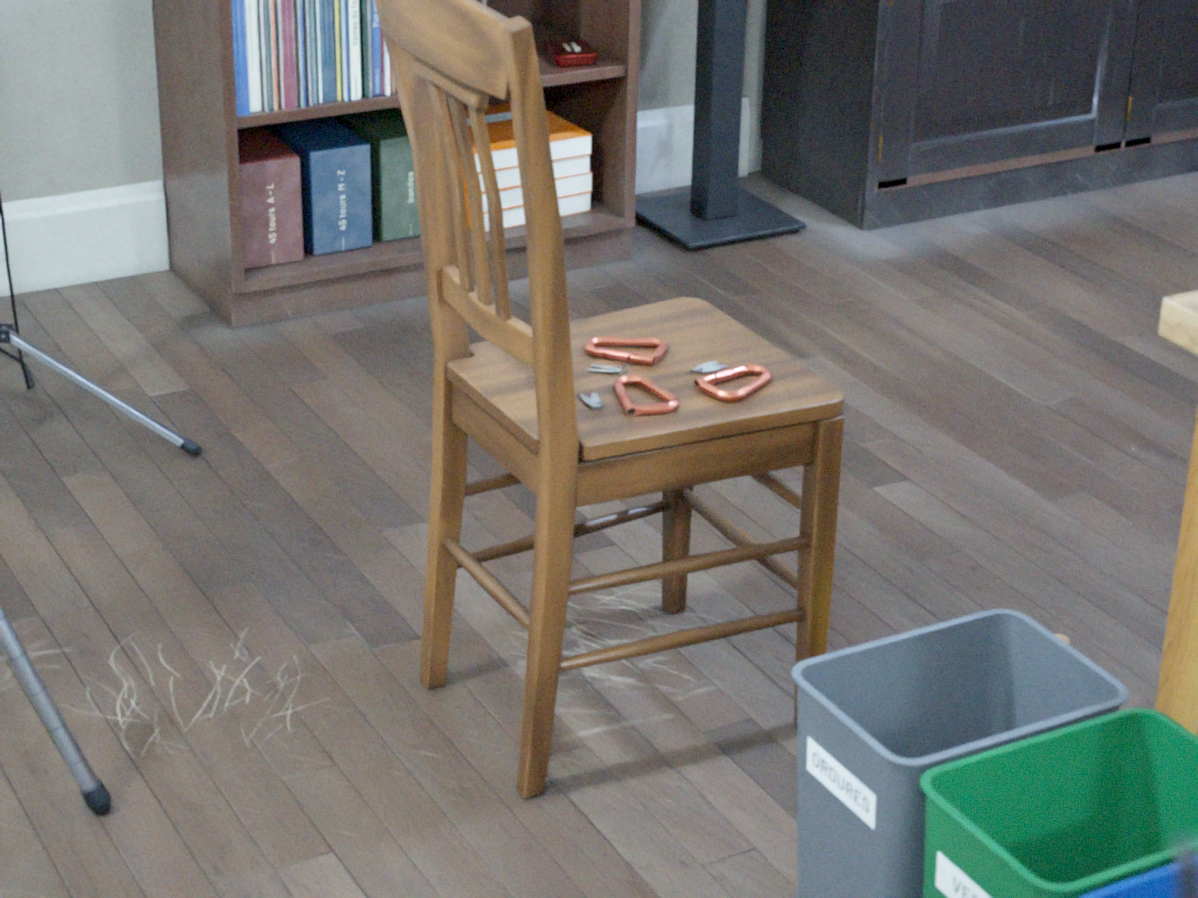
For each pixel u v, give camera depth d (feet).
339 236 13.523
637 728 9.468
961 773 7.127
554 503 8.473
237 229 12.970
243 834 8.740
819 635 9.263
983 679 8.077
